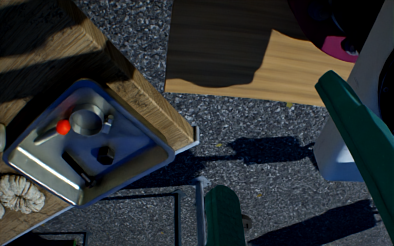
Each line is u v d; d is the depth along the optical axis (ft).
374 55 0.642
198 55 1.206
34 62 1.091
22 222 2.005
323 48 1.071
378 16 0.617
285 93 1.412
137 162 1.608
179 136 1.573
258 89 1.378
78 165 1.587
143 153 1.601
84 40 1.077
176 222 6.490
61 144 1.474
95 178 1.715
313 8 0.925
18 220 1.979
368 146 0.354
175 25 1.086
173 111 1.525
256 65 1.278
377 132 0.353
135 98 1.351
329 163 0.853
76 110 1.281
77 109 1.283
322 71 1.333
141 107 1.396
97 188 1.703
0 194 1.595
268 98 1.424
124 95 1.327
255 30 1.148
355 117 0.388
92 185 1.666
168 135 1.557
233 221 0.576
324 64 1.304
